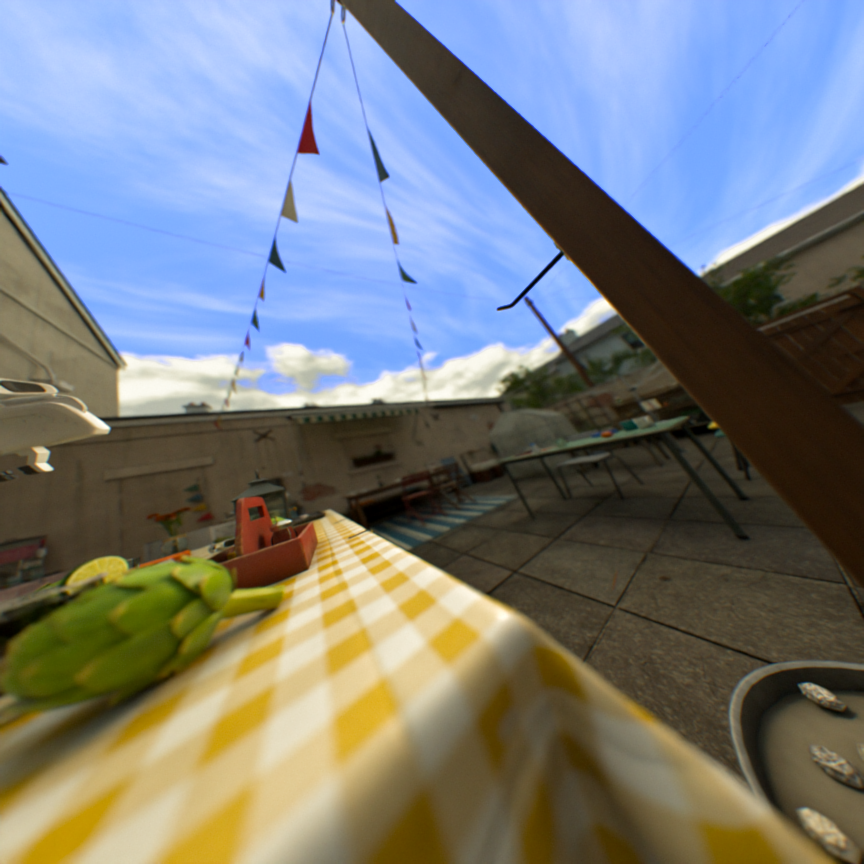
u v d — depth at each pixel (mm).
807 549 810
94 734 118
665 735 96
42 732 130
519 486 3469
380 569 237
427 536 2148
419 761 77
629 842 96
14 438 284
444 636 122
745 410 201
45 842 77
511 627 118
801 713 273
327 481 3821
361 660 121
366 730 84
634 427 1435
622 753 92
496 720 94
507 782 87
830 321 2904
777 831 80
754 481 1478
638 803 86
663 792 85
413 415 5406
